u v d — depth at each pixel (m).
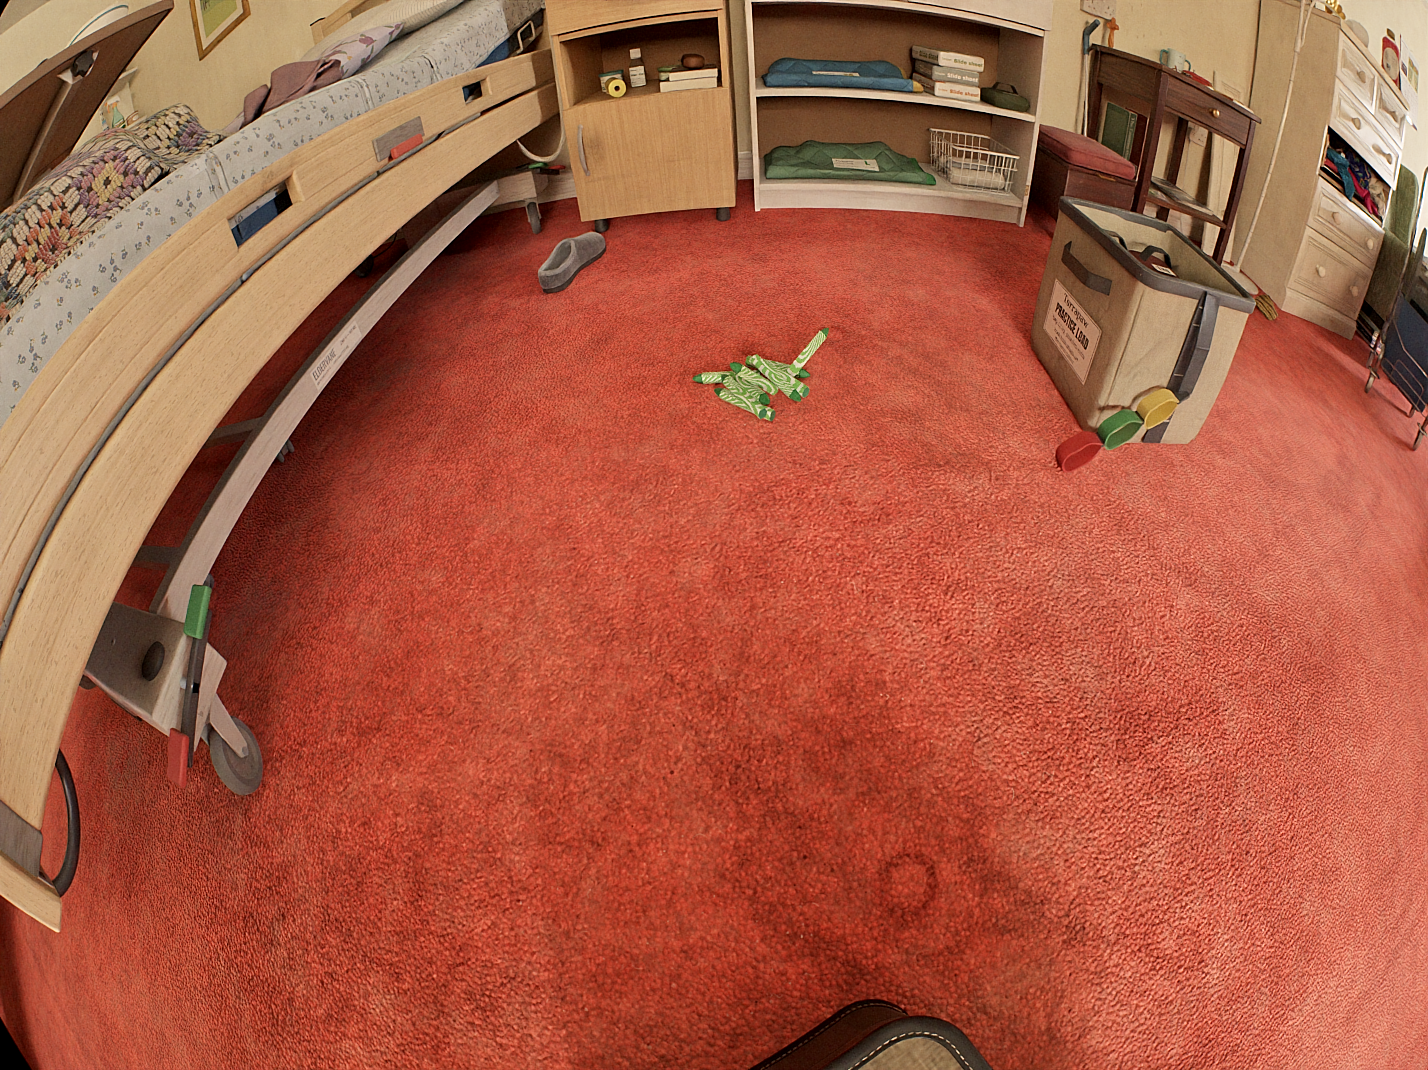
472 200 1.200
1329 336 1.147
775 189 1.425
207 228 0.330
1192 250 0.672
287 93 0.497
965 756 0.496
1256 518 0.640
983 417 0.825
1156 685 0.505
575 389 0.939
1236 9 0.788
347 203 0.566
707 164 1.277
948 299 1.083
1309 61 0.600
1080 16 1.106
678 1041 0.345
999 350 0.951
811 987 0.372
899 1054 0.223
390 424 0.937
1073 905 0.376
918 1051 0.222
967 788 0.475
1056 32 1.177
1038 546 0.655
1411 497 0.598
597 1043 0.341
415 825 0.471
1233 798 0.390
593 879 0.445
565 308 1.151
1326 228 0.927
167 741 0.491
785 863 0.449
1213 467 0.724
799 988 0.372
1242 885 0.321
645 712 0.557
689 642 0.609
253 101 0.459
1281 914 0.272
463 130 0.839
